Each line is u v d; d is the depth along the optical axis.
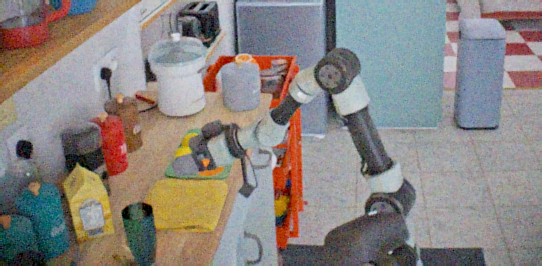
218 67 2.563
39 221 1.060
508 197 2.708
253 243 1.595
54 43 1.070
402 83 3.376
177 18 2.986
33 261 0.803
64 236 1.107
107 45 1.728
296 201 2.372
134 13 1.946
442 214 2.627
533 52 4.656
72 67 1.504
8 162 1.170
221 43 3.246
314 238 2.518
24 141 1.214
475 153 3.157
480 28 3.311
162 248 1.128
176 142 1.581
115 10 1.301
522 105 3.706
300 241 2.502
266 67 2.602
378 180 0.968
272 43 3.337
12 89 0.886
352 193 2.859
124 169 1.429
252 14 3.310
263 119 1.081
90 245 1.134
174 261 1.088
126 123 1.505
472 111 3.394
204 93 1.908
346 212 2.702
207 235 1.170
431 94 3.370
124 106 1.507
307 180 3.002
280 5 3.275
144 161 1.480
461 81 3.394
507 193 2.742
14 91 0.891
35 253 0.811
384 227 0.618
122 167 1.422
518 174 2.902
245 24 3.330
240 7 3.309
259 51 3.360
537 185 2.781
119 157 1.411
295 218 2.394
